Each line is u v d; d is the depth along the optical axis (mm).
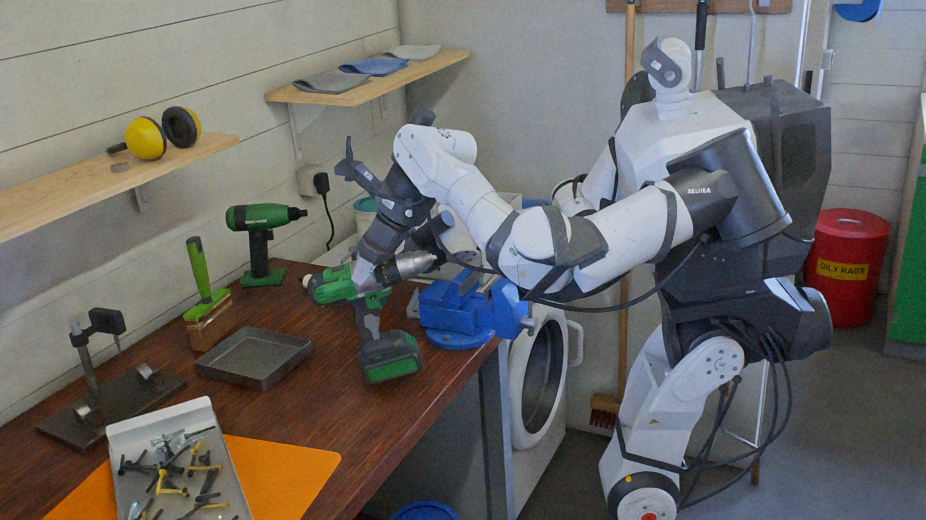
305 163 2070
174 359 1560
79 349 1381
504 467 1831
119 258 1574
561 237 1002
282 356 1542
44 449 1318
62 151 1430
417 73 2020
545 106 2288
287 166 2006
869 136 3231
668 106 1231
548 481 2490
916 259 2783
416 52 2226
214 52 1730
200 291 1575
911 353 2982
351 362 1511
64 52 1407
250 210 1654
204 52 1704
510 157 2406
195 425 1349
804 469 2471
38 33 1358
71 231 1468
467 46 2319
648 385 1532
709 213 1036
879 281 3447
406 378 1449
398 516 1882
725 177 1036
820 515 2290
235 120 1816
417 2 2333
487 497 2127
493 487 1873
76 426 1345
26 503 1197
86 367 1397
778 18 1925
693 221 1034
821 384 2878
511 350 2075
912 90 3096
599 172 1556
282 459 1254
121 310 1596
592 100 2218
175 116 1476
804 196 1222
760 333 1377
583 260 1001
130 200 1580
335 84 1907
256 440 1303
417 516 1884
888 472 2437
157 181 1635
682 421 1438
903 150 3196
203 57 1703
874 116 3192
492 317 1513
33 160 1381
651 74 1183
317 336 1610
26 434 1360
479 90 2360
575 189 1608
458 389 1463
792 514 2300
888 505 2310
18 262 1381
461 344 1524
